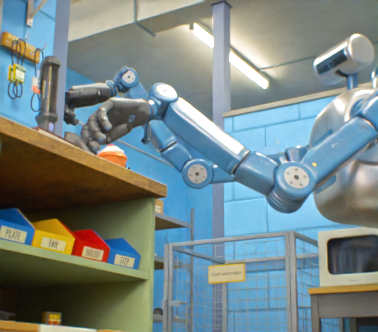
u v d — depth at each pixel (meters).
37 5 2.208
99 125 1.847
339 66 2.419
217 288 3.782
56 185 1.731
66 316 1.882
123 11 4.553
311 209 3.596
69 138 1.681
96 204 1.916
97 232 1.895
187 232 7.064
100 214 1.904
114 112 1.827
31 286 1.934
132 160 6.433
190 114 1.939
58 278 1.771
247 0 4.214
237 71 5.856
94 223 1.908
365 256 3.261
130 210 1.854
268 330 3.563
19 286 1.937
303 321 3.451
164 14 4.387
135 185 1.723
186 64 5.736
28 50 2.166
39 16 2.264
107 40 4.734
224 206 3.870
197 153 7.228
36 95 2.203
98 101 2.566
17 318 1.973
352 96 2.272
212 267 3.144
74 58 5.651
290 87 6.164
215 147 1.910
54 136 1.528
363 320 3.265
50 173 1.629
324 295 2.896
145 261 1.790
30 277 1.759
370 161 2.217
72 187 1.747
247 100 6.463
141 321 1.754
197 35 5.249
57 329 1.528
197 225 7.022
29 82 2.184
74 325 1.861
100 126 1.849
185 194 7.154
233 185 3.873
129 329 1.767
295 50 5.471
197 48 5.456
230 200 3.860
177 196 7.017
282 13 4.920
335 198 2.276
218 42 4.169
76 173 1.627
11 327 1.414
